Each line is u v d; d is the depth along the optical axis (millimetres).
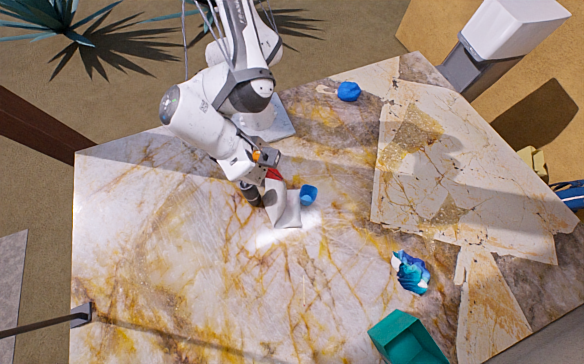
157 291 710
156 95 2049
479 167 896
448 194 847
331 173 886
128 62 2238
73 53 2298
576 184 1291
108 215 816
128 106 1994
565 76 1307
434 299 698
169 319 677
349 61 2236
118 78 2143
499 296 701
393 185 863
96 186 865
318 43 2356
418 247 765
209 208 826
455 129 976
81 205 832
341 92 989
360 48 2320
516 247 764
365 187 860
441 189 856
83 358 637
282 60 2245
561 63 1304
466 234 783
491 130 973
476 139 953
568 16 902
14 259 1444
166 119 341
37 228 1532
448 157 916
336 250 761
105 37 2407
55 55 2285
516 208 823
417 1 2022
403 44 2333
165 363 632
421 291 679
